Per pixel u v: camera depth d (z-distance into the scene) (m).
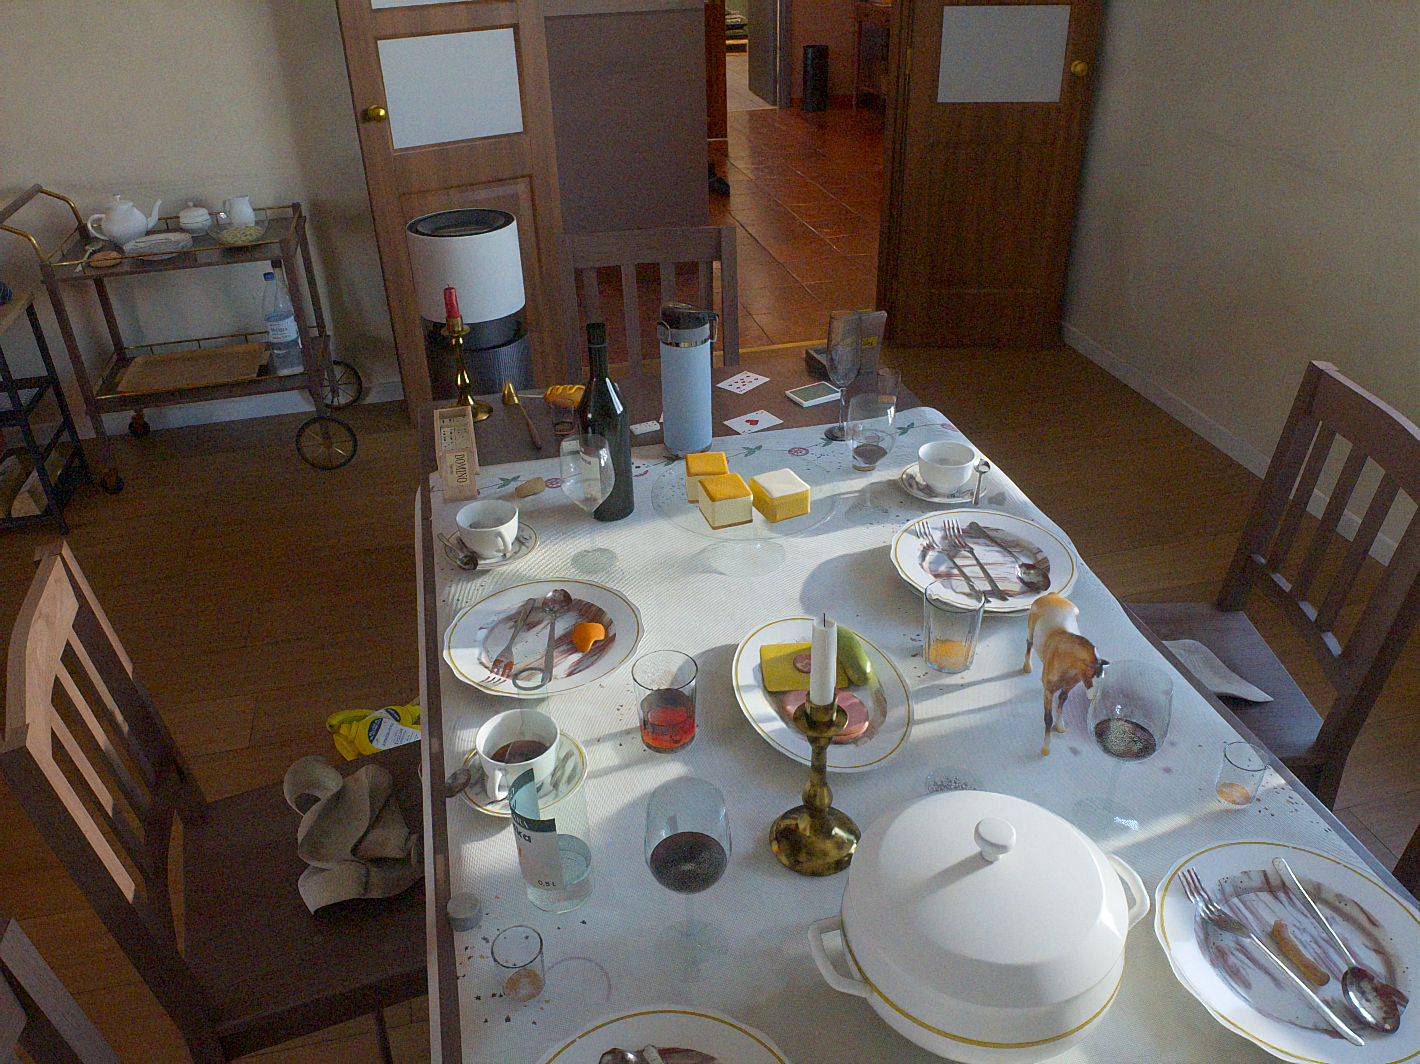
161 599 2.826
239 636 2.676
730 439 1.850
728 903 1.011
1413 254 2.598
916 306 4.115
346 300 3.685
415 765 1.617
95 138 3.252
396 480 3.366
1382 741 2.247
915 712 1.237
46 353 3.160
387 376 3.853
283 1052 1.701
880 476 1.723
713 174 6.649
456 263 2.276
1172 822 1.081
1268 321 3.126
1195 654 1.753
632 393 2.030
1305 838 1.051
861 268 5.073
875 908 0.832
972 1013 0.778
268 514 3.201
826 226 5.701
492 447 1.849
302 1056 1.695
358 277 3.656
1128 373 3.840
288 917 1.378
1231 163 3.176
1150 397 3.733
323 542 3.056
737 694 1.241
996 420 3.630
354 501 3.257
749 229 5.685
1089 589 1.417
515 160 3.482
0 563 2.999
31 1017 0.826
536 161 3.519
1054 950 0.782
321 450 3.396
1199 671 1.743
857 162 6.983
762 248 5.385
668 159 4.776
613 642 1.337
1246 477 3.251
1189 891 0.982
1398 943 0.926
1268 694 1.705
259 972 1.306
